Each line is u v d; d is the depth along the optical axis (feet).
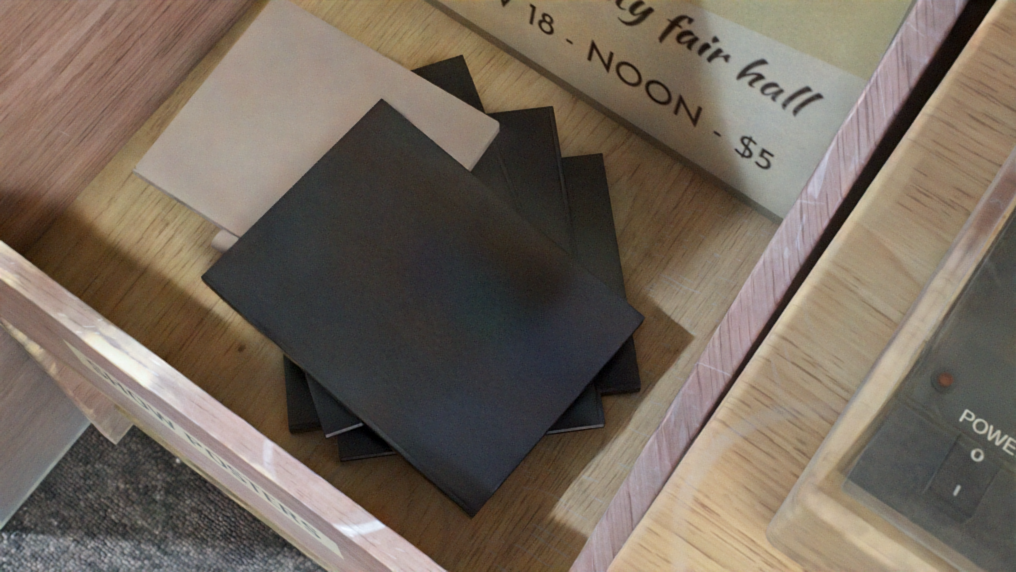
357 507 2.371
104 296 3.143
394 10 3.416
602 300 3.012
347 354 2.935
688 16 2.909
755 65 2.891
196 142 3.149
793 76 2.848
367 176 3.070
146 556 4.112
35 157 2.999
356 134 3.101
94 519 4.152
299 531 2.796
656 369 3.082
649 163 3.266
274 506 2.697
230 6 3.339
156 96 3.283
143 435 4.246
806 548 1.205
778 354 1.397
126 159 3.268
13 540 4.129
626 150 3.278
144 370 2.459
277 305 2.960
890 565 1.112
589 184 3.211
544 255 3.037
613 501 2.077
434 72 3.250
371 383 2.919
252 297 2.962
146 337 3.108
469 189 3.075
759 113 2.984
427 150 3.099
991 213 1.217
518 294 3.004
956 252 1.207
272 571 4.097
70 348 2.735
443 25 3.401
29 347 3.442
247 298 2.961
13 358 3.630
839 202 1.829
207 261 3.174
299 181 3.056
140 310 3.131
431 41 3.385
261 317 2.949
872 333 1.405
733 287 3.153
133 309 3.132
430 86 3.201
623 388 3.034
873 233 1.445
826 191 1.831
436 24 3.402
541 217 3.149
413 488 2.984
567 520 2.960
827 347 1.400
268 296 2.965
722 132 3.097
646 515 1.344
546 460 3.007
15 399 3.764
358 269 2.998
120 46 3.036
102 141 3.192
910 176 1.469
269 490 2.537
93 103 3.072
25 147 2.946
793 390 1.384
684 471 1.355
